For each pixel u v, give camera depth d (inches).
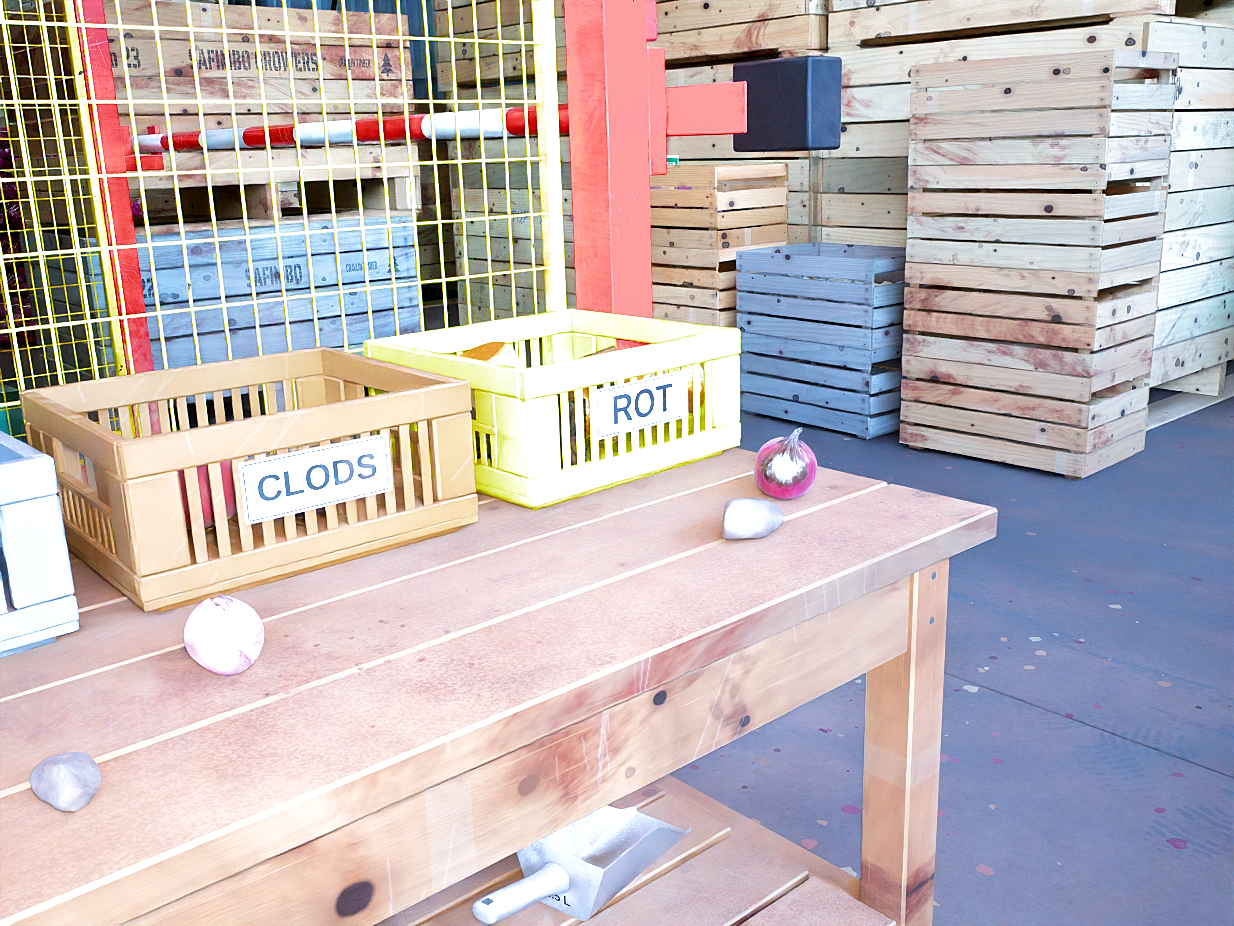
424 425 39.00
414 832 28.49
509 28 214.94
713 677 35.10
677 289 167.71
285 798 24.54
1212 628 88.93
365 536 38.11
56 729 27.82
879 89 157.40
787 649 37.33
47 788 24.16
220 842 23.45
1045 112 120.98
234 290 156.53
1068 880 59.64
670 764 34.48
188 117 147.73
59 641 32.95
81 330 151.50
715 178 158.07
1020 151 123.85
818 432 151.84
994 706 77.94
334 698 28.97
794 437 43.29
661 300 170.61
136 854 22.73
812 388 151.90
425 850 28.83
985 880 59.85
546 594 35.21
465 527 41.73
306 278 162.96
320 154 160.63
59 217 153.34
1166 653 84.96
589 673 29.89
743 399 162.46
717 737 35.74
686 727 34.67
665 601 34.41
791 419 155.93
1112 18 136.44
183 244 53.85
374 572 37.56
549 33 64.79
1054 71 119.43
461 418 39.77
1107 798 66.82
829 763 71.51
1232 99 147.10
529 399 41.47
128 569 34.38
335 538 37.40
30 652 32.27
